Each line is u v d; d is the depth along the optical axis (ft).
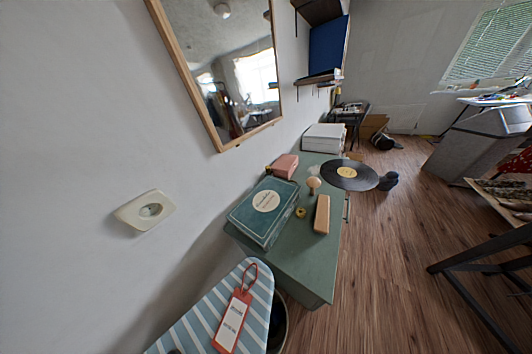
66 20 0.497
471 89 6.141
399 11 5.983
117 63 0.634
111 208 0.718
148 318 1.005
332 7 2.136
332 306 2.452
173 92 0.869
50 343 0.611
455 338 1.956
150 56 0.733
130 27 0.645
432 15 5.611
